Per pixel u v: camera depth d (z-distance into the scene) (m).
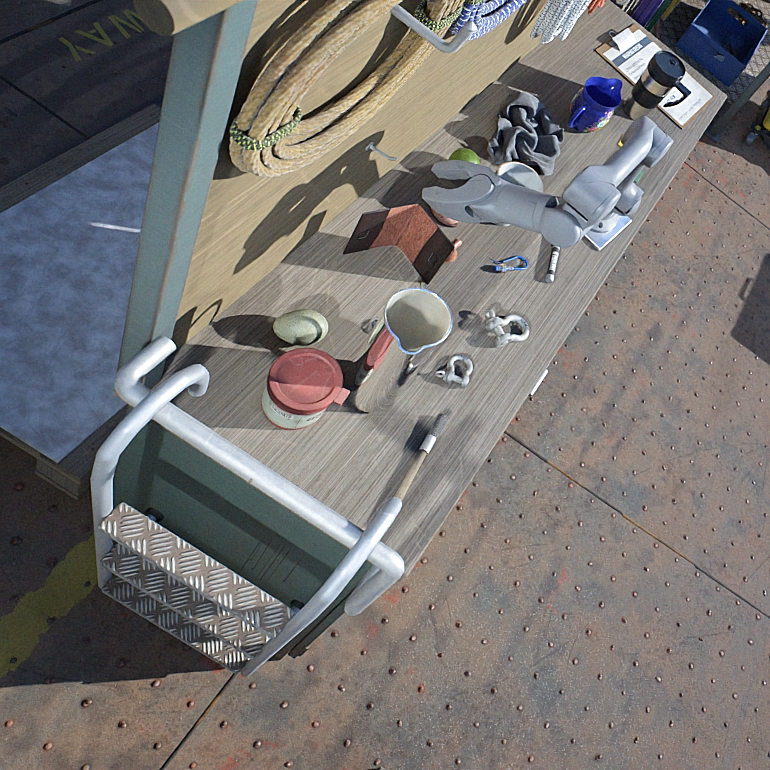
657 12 2.689
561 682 2.027
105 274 1.835
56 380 1.674
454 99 1.668
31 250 1.780
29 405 1.626
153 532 1.107
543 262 1.691
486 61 1.683
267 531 1.318
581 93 1.911
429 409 1.381
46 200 1.853
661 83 2.004
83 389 1.691
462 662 1.929
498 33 1.605
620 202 1.747
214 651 1.453
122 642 1.615
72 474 1.611
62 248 1.816
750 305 3.180
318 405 1.194
